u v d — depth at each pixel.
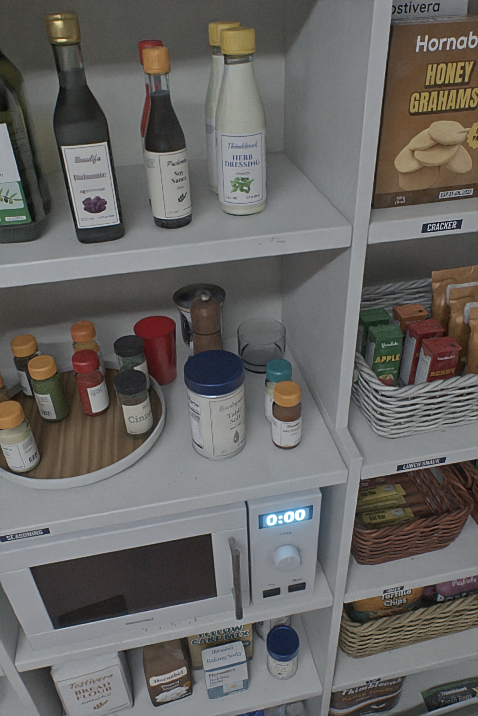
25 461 0.780
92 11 0.753
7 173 0.599
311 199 0.730
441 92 0.628
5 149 0.585
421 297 1.132
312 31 0.701
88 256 0.616
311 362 0.923
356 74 0.592
